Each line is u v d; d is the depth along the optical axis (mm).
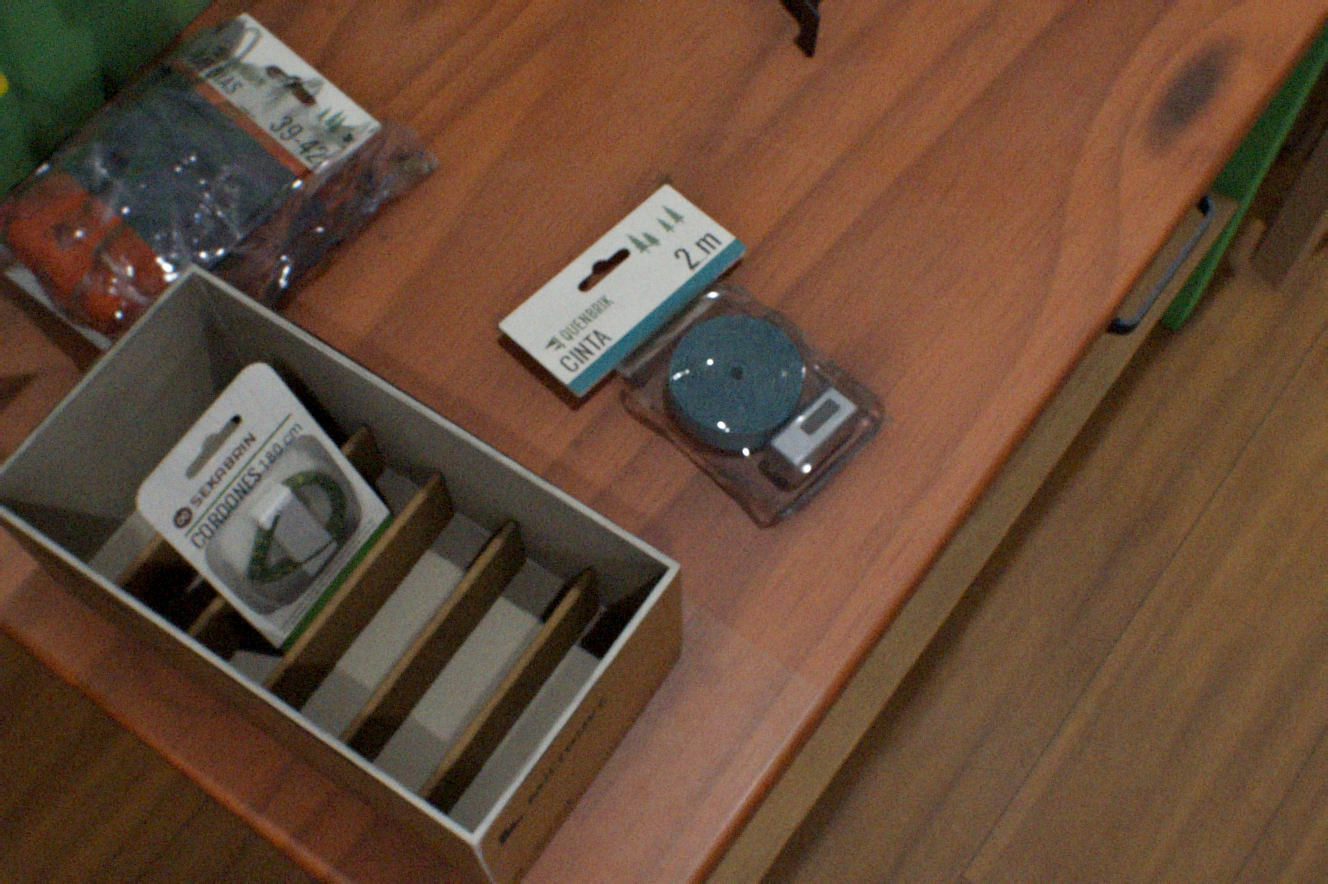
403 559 719
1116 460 1651
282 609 709
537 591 731
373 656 720
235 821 1522
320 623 681
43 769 1546
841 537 745
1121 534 1619
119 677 725
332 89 797
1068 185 818
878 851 1500
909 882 1488
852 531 746
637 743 708
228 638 707
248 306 683
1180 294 1654
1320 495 1632
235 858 1508
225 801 703
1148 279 1467
